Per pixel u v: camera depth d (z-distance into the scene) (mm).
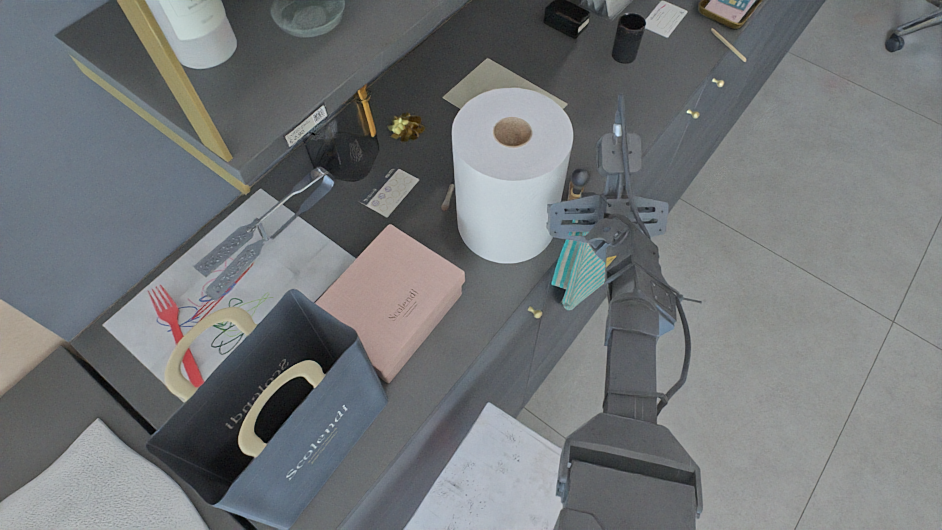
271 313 618
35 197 679
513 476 829
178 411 567
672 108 1051
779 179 2094
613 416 475
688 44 1129
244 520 771
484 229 833
